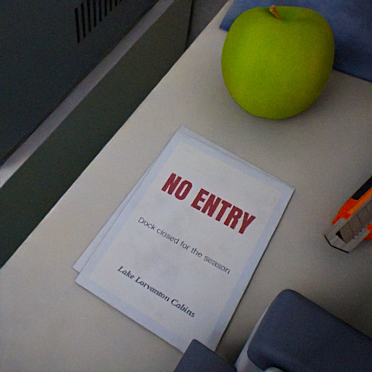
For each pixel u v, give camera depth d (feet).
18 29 1.912
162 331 1.255
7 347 1.246
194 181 1.482
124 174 1.507
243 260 1.351
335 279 1.328
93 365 1.221
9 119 2.157
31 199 2.547
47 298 1.310
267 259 1.360
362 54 1.741
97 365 1.221
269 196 1.453
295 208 1.440
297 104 1.461
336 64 1.720
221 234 1.392
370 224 1.342
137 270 1.340
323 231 1.401
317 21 1.414
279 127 1.592
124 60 2.683
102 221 1.425
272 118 1.547
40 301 1.306
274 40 1.386
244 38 1.436
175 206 1.439
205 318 1.270
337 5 1.873
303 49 1.373
